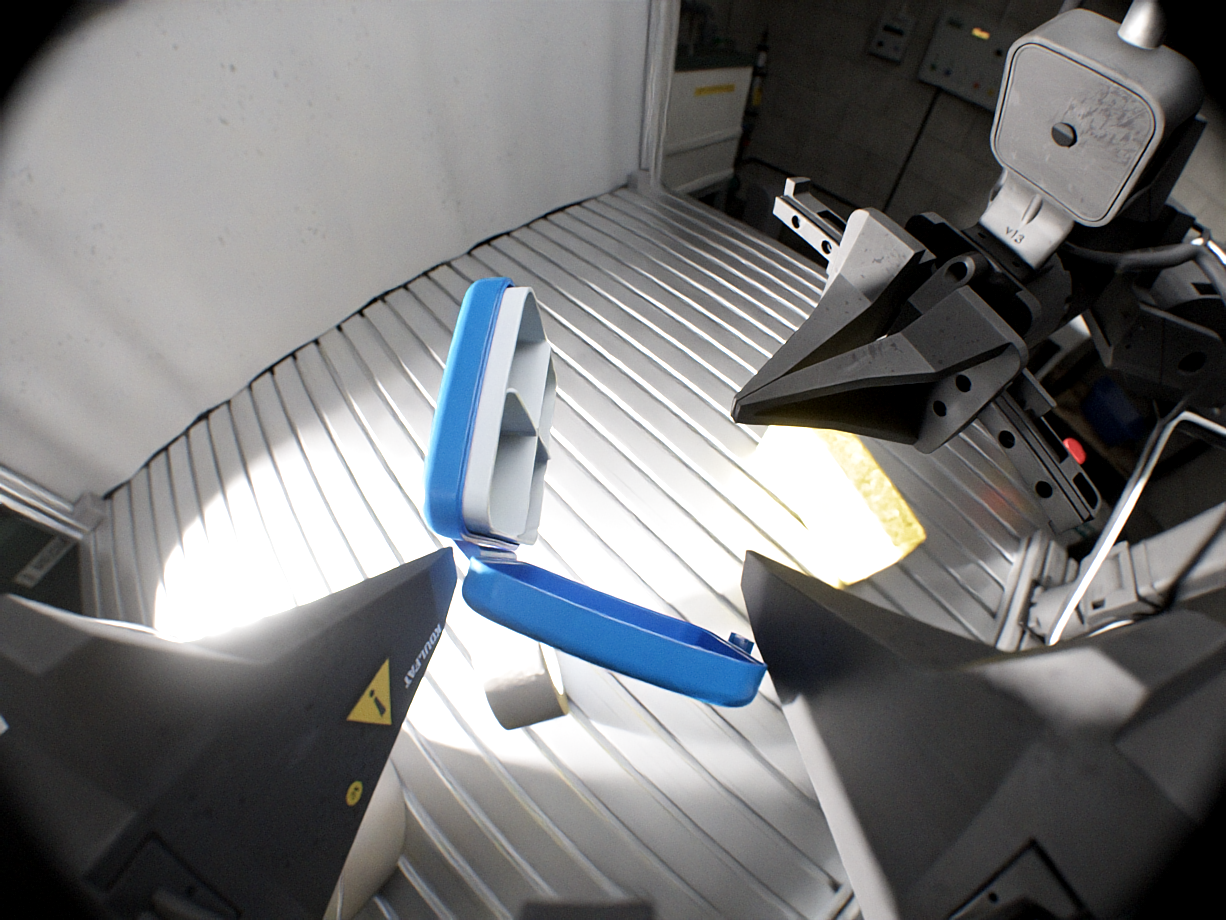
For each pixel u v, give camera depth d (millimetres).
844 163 1981
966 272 107
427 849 268
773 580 79
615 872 268
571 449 492
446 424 83
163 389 439
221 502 435
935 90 1368
